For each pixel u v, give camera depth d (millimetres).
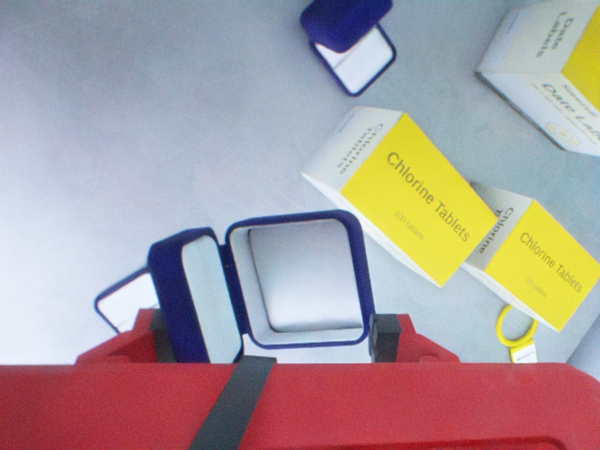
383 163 386
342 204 426
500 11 478
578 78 404
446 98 488
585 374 189
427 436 151
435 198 415
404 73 464
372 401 159
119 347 173
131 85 386
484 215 439
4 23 345
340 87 442
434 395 166
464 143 513
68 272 415
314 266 230
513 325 629
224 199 442
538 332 651
